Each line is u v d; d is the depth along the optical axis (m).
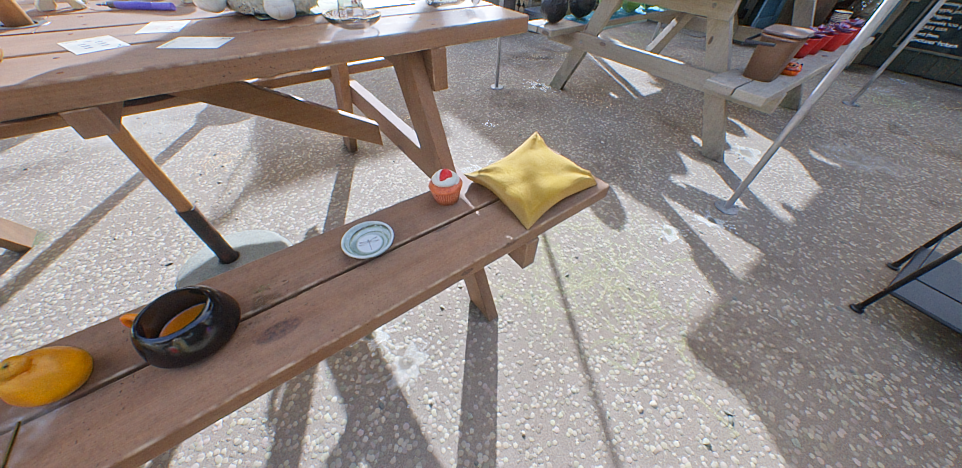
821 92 1.023
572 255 1.177
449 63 2.673
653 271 1.136
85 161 1.494
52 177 1.400
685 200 1.439
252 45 0.509
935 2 2.620
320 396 0.806
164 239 1.164
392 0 0.798
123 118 1.802
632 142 1.807
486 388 0.833
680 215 1.363
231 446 0.725
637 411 0.806
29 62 0.424
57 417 0.386
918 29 1.974
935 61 2.742
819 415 0.814
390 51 0.604
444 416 0.783
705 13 1.438
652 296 1.059
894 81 2.739
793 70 1.383
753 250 1.228
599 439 0.760
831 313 1.036
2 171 1.418
